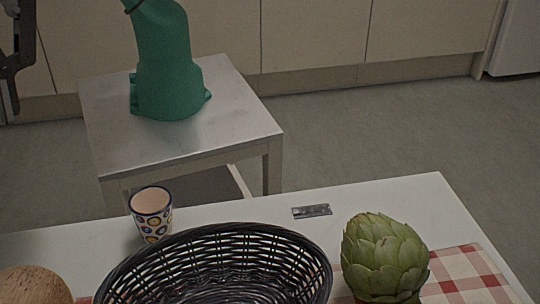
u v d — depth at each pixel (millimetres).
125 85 1238
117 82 1248
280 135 1093
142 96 1107
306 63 2135
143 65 1071
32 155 1928
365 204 685
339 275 589
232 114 1142
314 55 2119
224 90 1222
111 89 1223
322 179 1831
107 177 982
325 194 700
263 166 1165
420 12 2102
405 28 2133
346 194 700
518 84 2363
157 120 1120
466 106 2213
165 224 608
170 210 606
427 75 2388
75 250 619
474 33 2222
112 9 1829
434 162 1911
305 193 701
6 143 1985
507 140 2022
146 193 623
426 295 568
